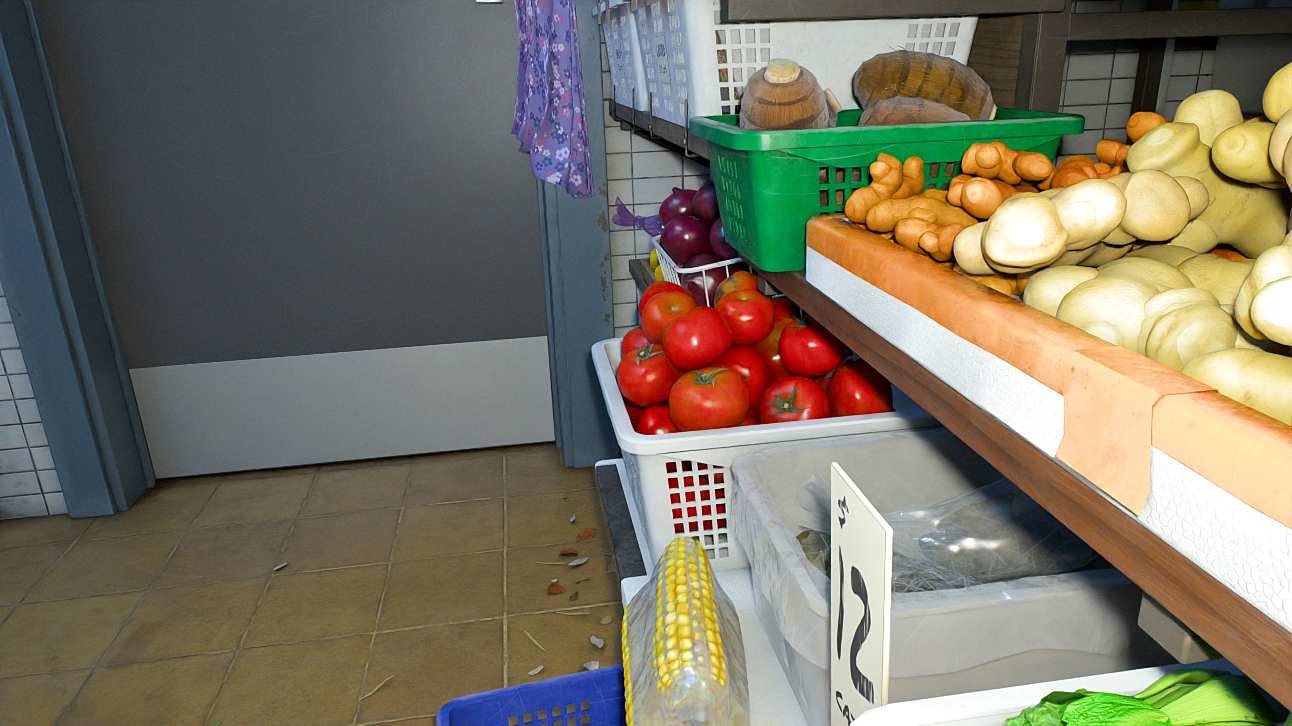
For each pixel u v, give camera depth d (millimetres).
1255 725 365
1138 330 355
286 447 1850
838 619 467
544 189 1664
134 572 1507
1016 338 365
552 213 1661
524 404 1904
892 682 580
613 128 1639
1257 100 1583
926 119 665
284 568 1503
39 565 1539
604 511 992
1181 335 340
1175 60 1772
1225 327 340
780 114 622
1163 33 838
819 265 599
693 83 851
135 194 1641
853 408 810
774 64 623
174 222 1668
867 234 554
